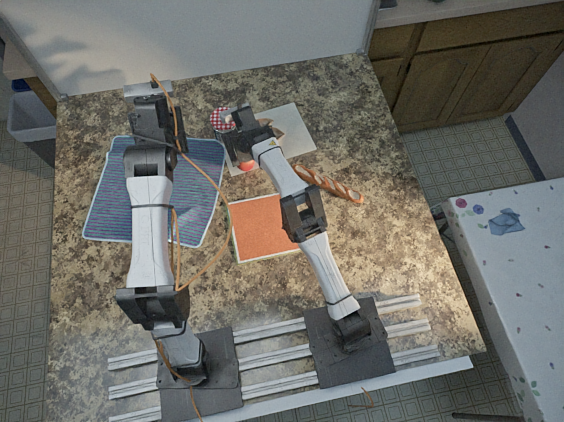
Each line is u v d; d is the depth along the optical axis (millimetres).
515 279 1268
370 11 1365
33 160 2322
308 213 926
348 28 1412
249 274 1156
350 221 1226
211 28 1300
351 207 1246
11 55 1430
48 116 2084
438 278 1151
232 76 1471
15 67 1406
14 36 1171
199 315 1107
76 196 1262
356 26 1412
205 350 944
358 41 1475
